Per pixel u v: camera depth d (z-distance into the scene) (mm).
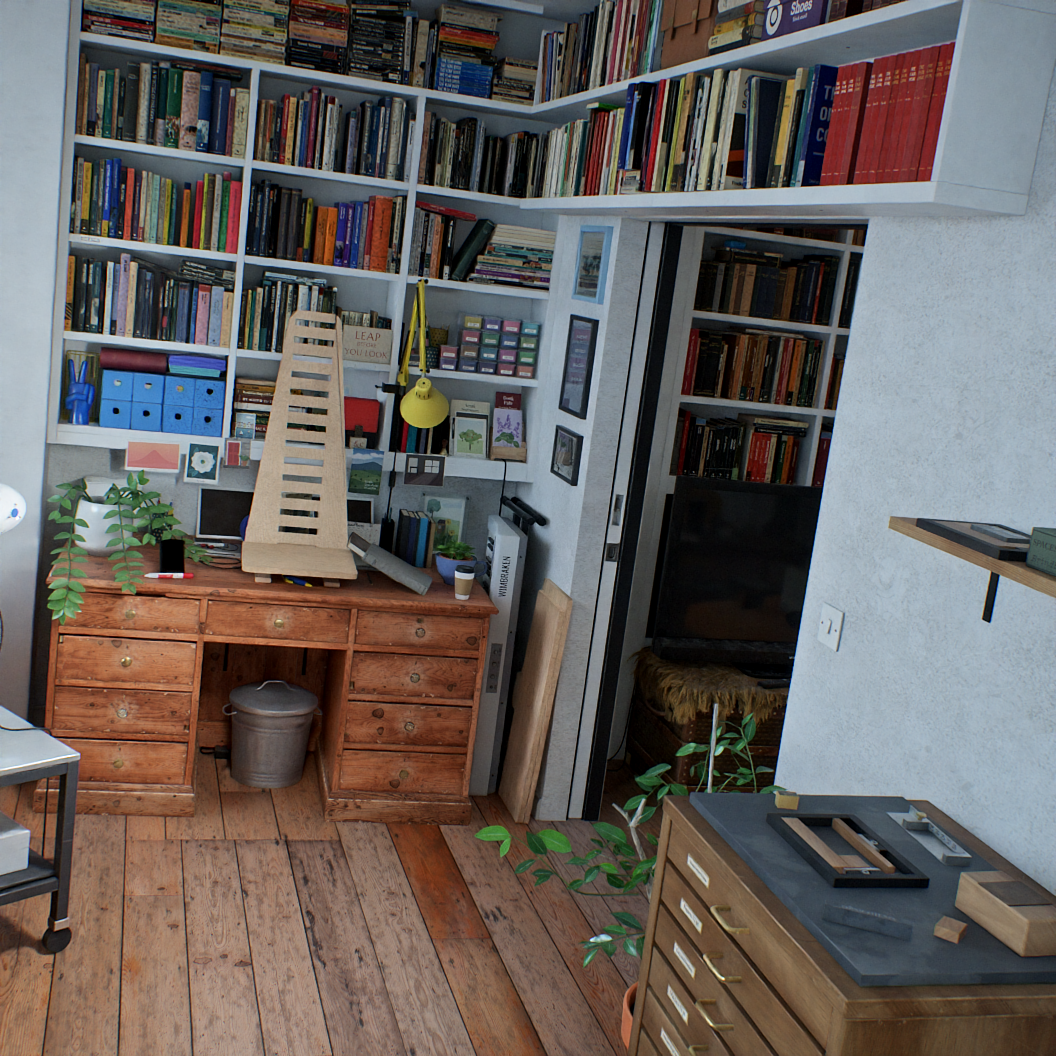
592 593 4626
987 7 2277
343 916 3909
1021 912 1921
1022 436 2339
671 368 5158
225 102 4585
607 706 4730
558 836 2815
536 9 4755
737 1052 2062
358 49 4636
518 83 4799
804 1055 1871
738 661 5075
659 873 2387
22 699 4712
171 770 4402
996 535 2177
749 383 5271
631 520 4607
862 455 2839
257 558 4414
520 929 3965
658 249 4437
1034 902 1953
